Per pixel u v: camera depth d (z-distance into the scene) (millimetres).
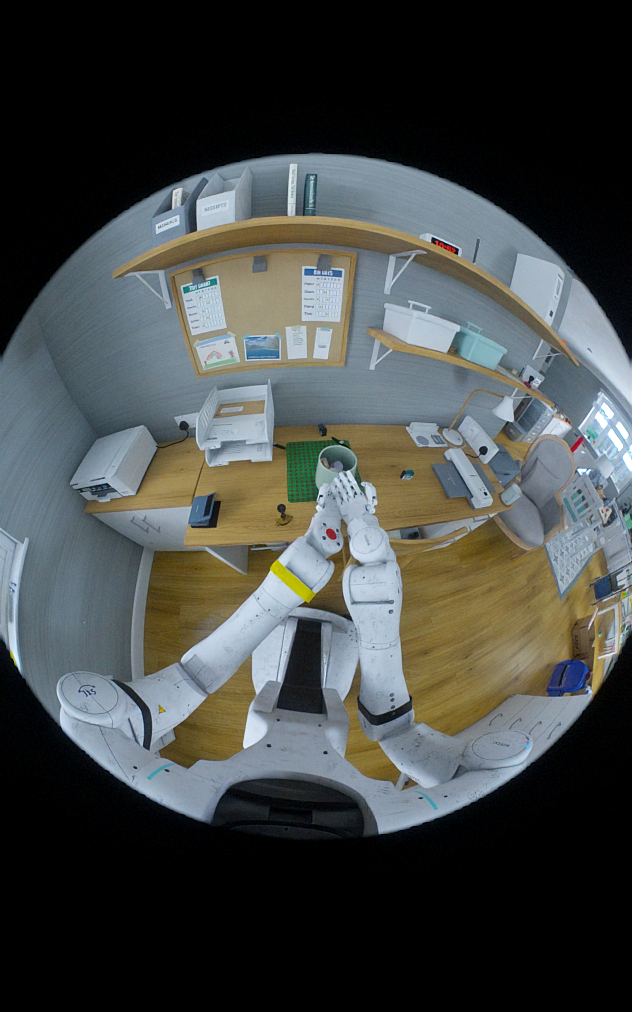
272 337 607
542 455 1012
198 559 1281
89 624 513
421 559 1337
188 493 732
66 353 300
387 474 819
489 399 883
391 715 206
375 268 399
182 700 159
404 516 705
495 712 516
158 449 886
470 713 622
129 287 263
